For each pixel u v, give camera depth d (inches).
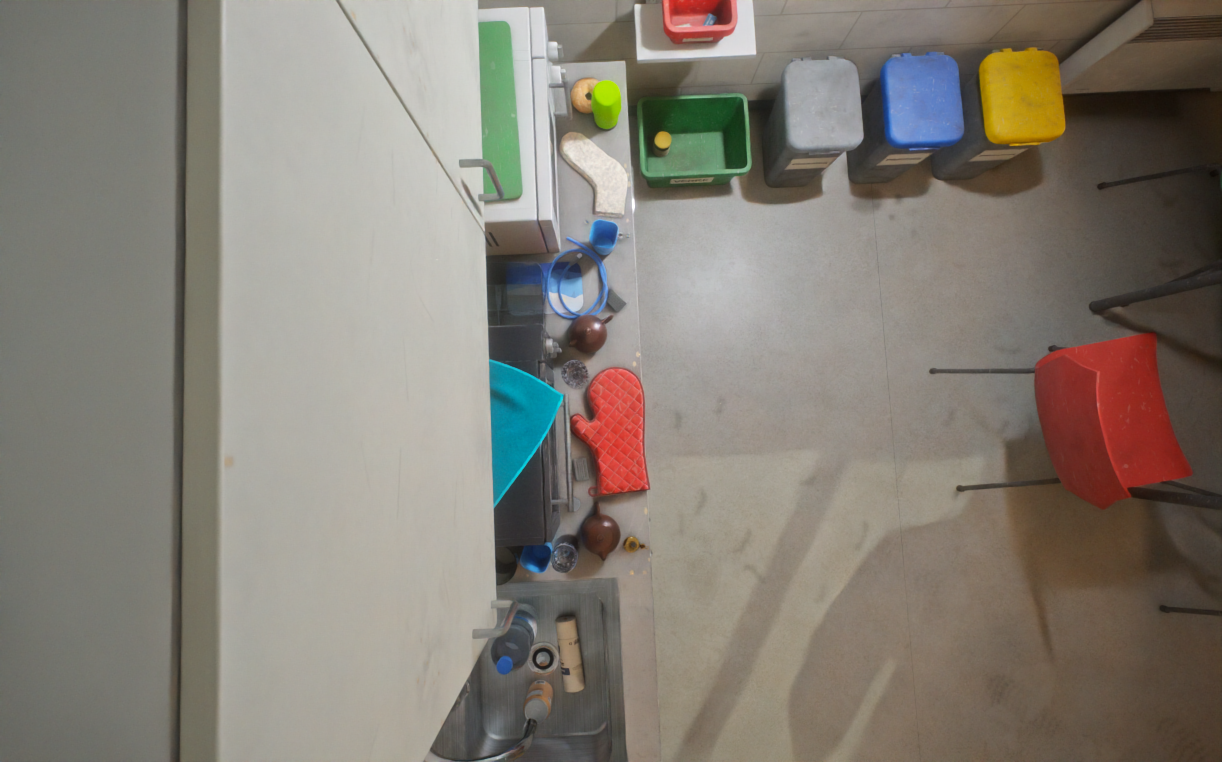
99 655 10.97
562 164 62.53
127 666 10.95
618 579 59.11
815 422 95.74
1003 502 94.79
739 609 93.36
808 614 93.32
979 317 97.18
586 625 64.70
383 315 20.30
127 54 11.90
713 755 91.59
